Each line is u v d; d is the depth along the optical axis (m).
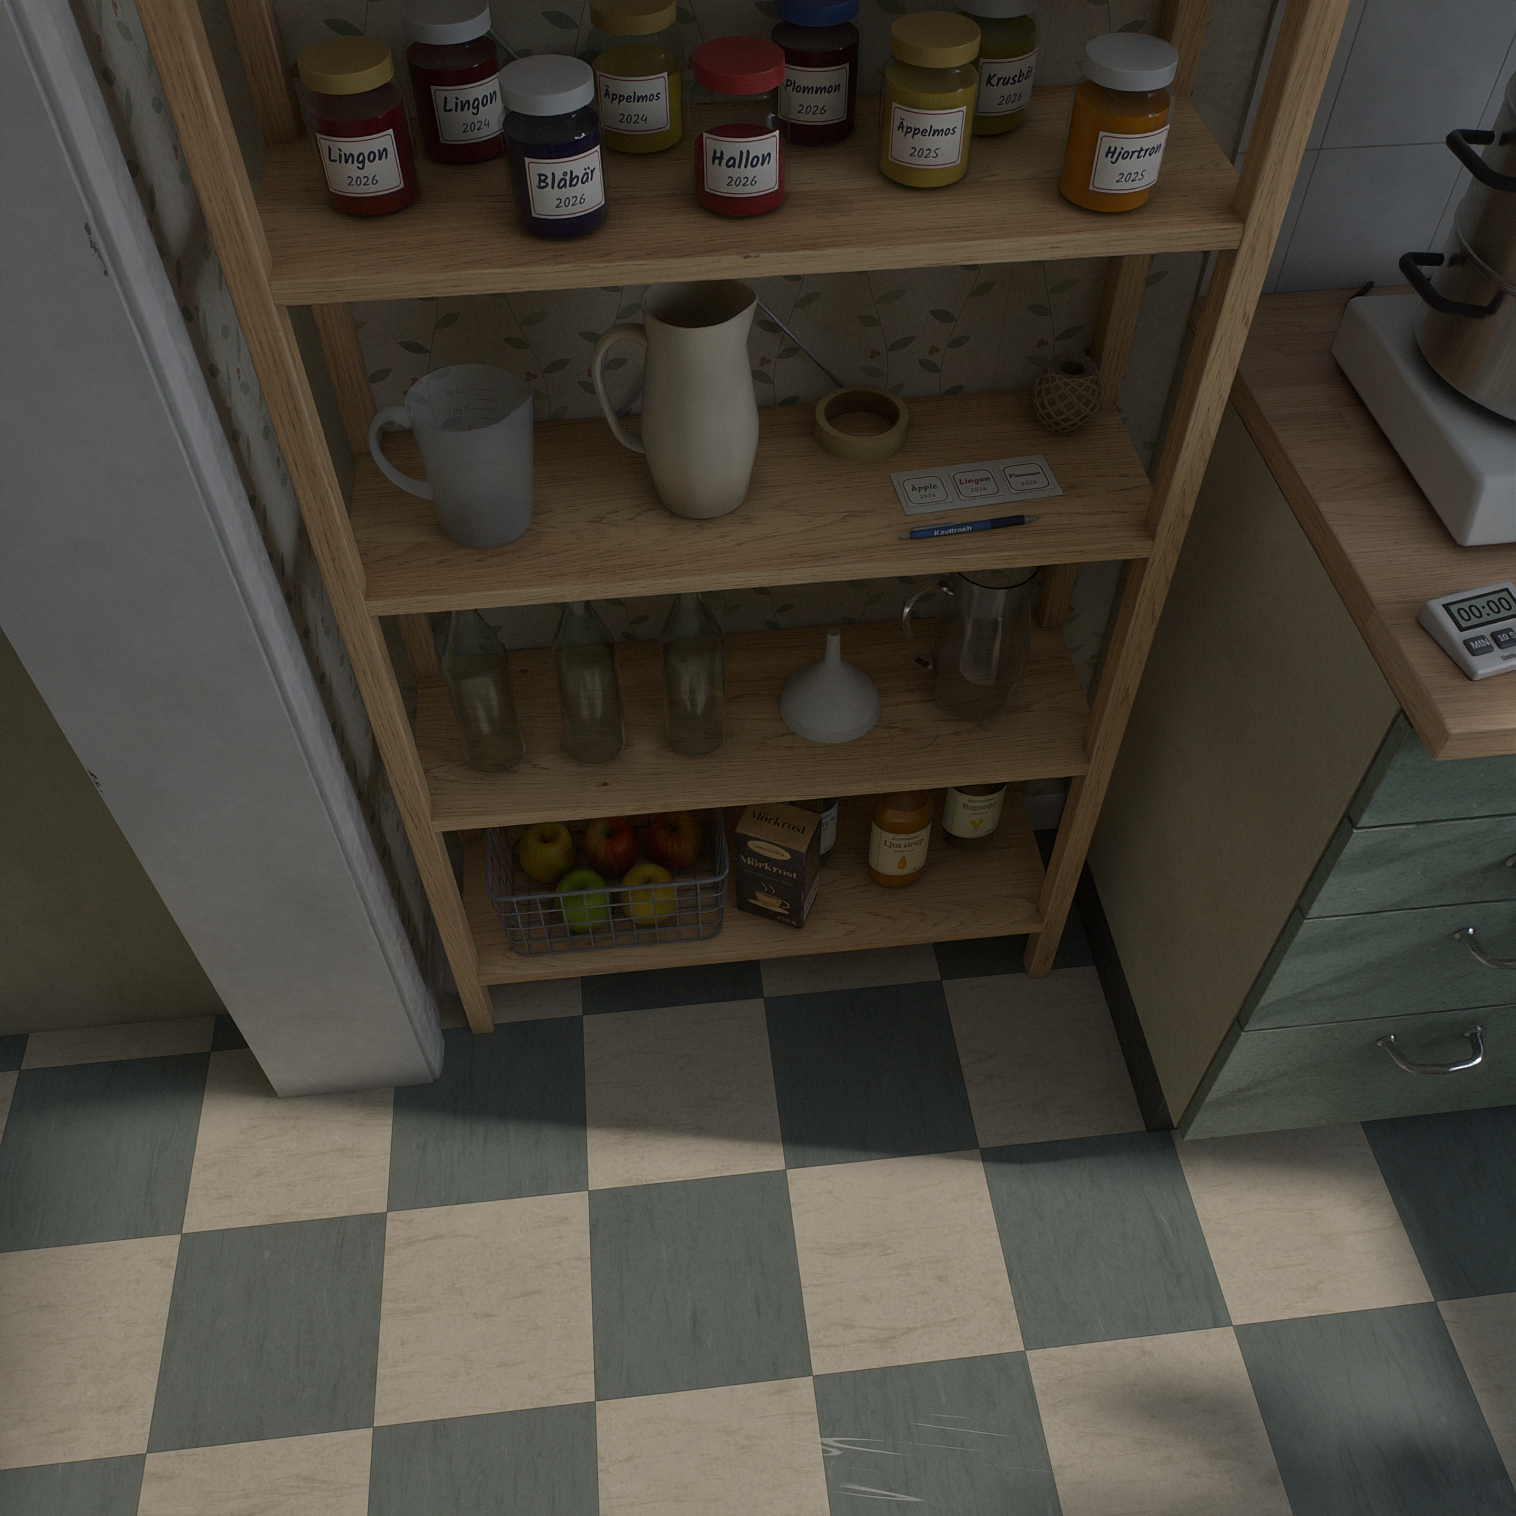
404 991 1.643
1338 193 1.318
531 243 1.039
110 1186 1.720
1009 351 1.428
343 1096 1.799
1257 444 1.286
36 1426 1.540
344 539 1.190
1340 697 1.171
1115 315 1.364
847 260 1.041
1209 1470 1.511
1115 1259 1.661
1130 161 1.025
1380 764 1.119
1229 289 1.095
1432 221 1.353
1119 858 1.783
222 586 1.128
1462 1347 1.594
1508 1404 1.554
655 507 1.333
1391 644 1.083
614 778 1.540
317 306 1.262
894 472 1.368
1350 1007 1.426
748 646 1.674
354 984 1.608
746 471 1.295
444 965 1.928
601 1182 1.724
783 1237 1.679
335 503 1.164
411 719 1.753
